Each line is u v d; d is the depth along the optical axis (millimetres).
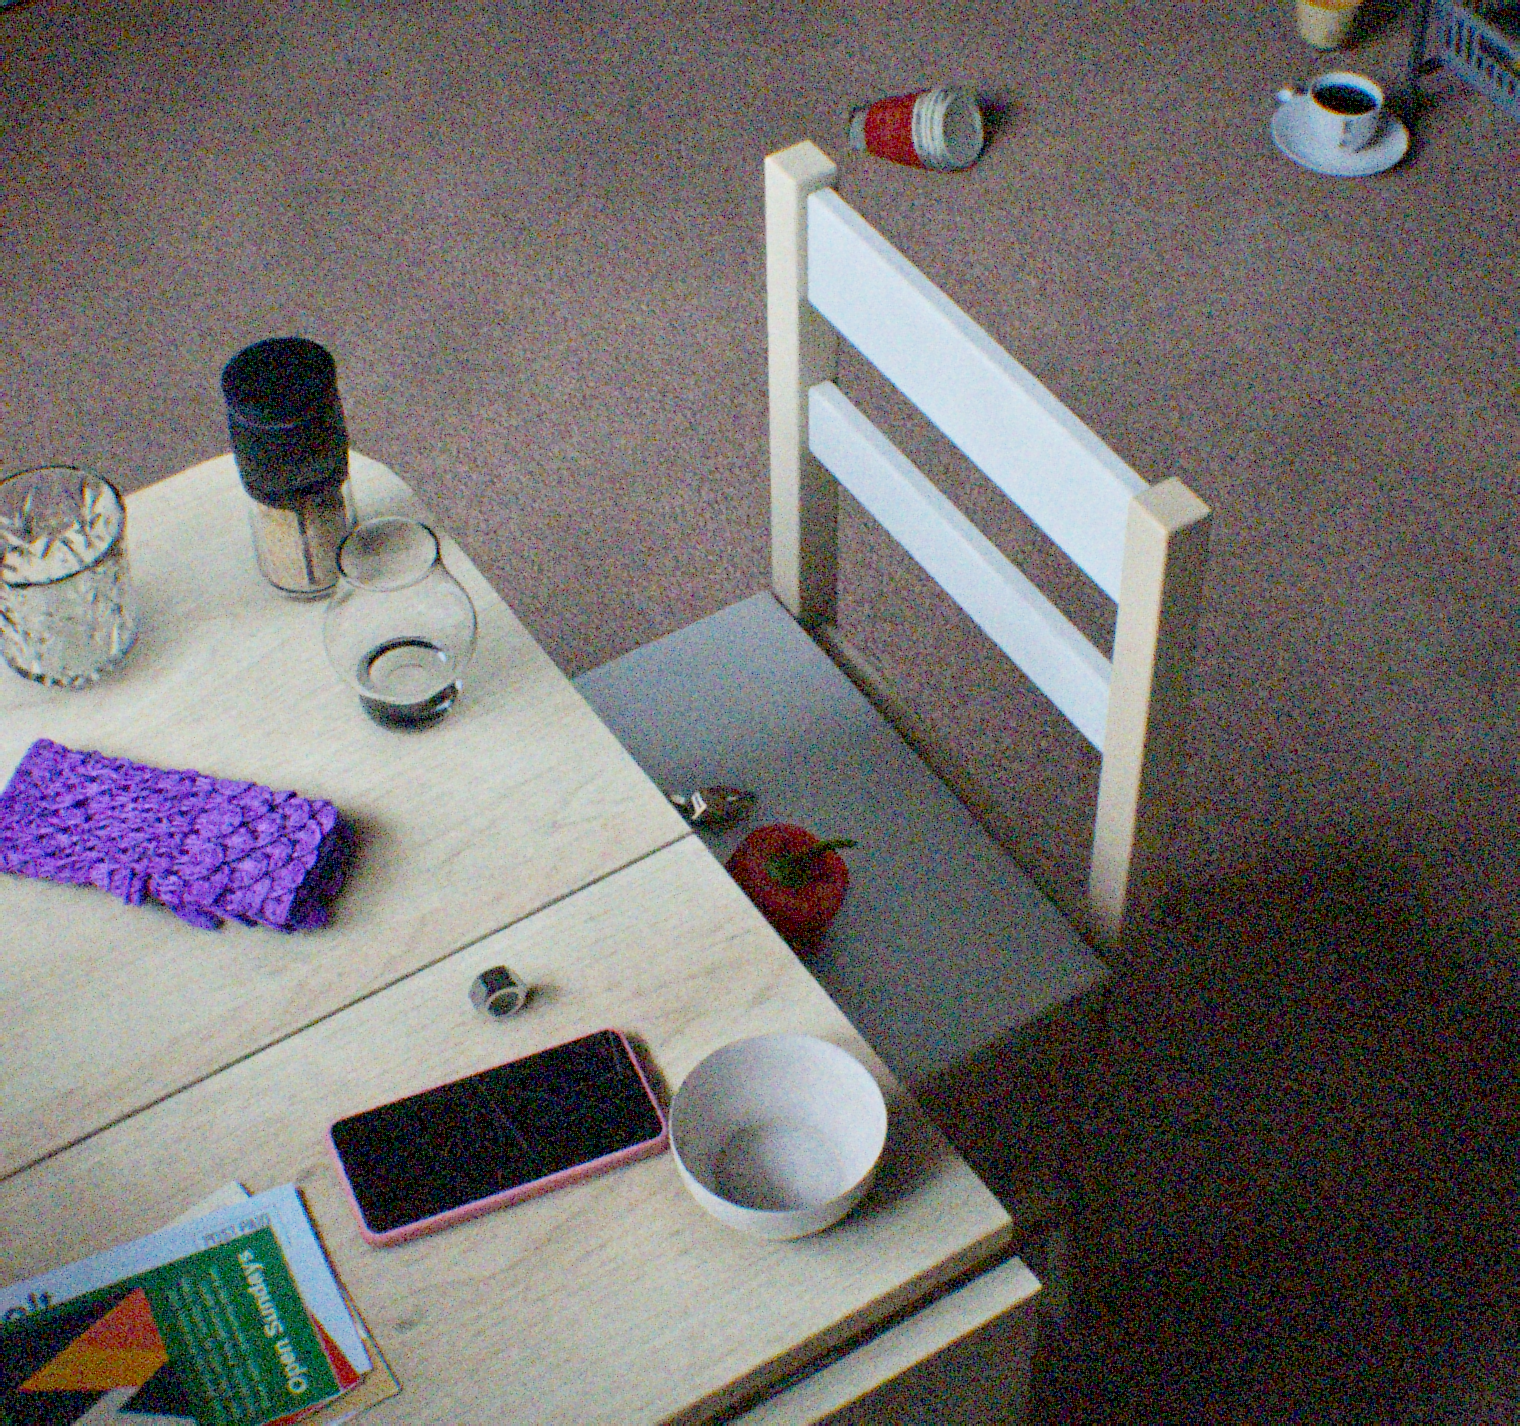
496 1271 1346
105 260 3031
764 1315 1328
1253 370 2883
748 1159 1381
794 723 1974
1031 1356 1412
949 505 1815
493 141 3150
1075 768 2541
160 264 3024
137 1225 1363
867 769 1946
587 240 3032
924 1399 1373
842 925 1860
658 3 3322
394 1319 1329
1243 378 2876
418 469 2805
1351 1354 2151
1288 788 2522
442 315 2956
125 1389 1297
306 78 3239
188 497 1695
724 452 2813
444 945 1473
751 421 2842
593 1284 1341
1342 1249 2213
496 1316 1330
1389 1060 2329
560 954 1468
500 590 2695
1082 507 1644
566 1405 1298
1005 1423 1449
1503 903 2433
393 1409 1297
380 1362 1311
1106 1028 1885
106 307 2979
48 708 1586
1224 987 2382
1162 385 2870
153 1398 1294
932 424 2835
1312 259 2999
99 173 3133
